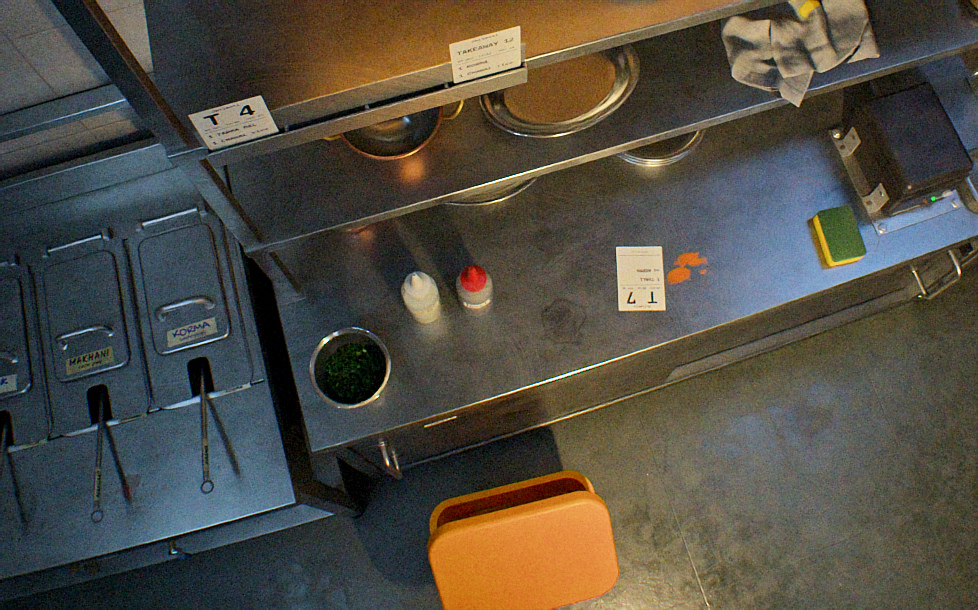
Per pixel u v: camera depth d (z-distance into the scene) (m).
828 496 2.269
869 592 2.168
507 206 1.668
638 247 1.640
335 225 1.360
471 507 2.074
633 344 1.568
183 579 2.148
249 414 1.502
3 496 1.426
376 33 1.108
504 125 1.416
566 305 1.594
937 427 2.343
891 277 2.101
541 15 1.123
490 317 1.582
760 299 1.605
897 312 2.475
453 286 1.604
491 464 2.291
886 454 2.314
